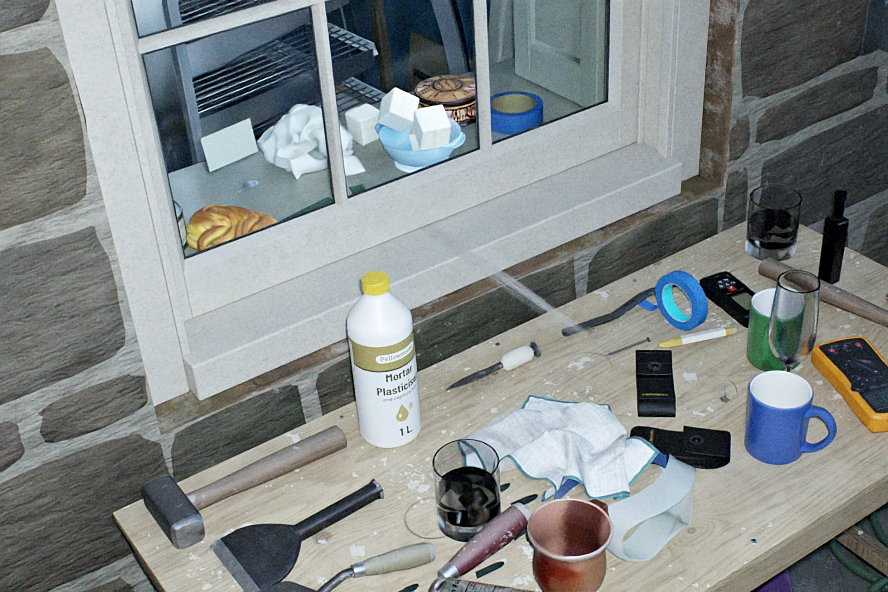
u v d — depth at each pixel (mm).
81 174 1387
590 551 1382
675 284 1781
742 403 1666
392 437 1617
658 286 1816
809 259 1953
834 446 1584
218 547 1478
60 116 1341
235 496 1570
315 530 1498
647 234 2012
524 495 1541
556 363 1764
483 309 1863
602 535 1340
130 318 1512
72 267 1432
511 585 1418
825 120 2161
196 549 1495
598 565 1323
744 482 1538
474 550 1378
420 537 1490
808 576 2375
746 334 1796
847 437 1596
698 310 1761
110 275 1468
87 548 1625
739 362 1741
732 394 1683
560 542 1389
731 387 1696
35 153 1342
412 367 1581
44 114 1329
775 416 1512
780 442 1534
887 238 2453
